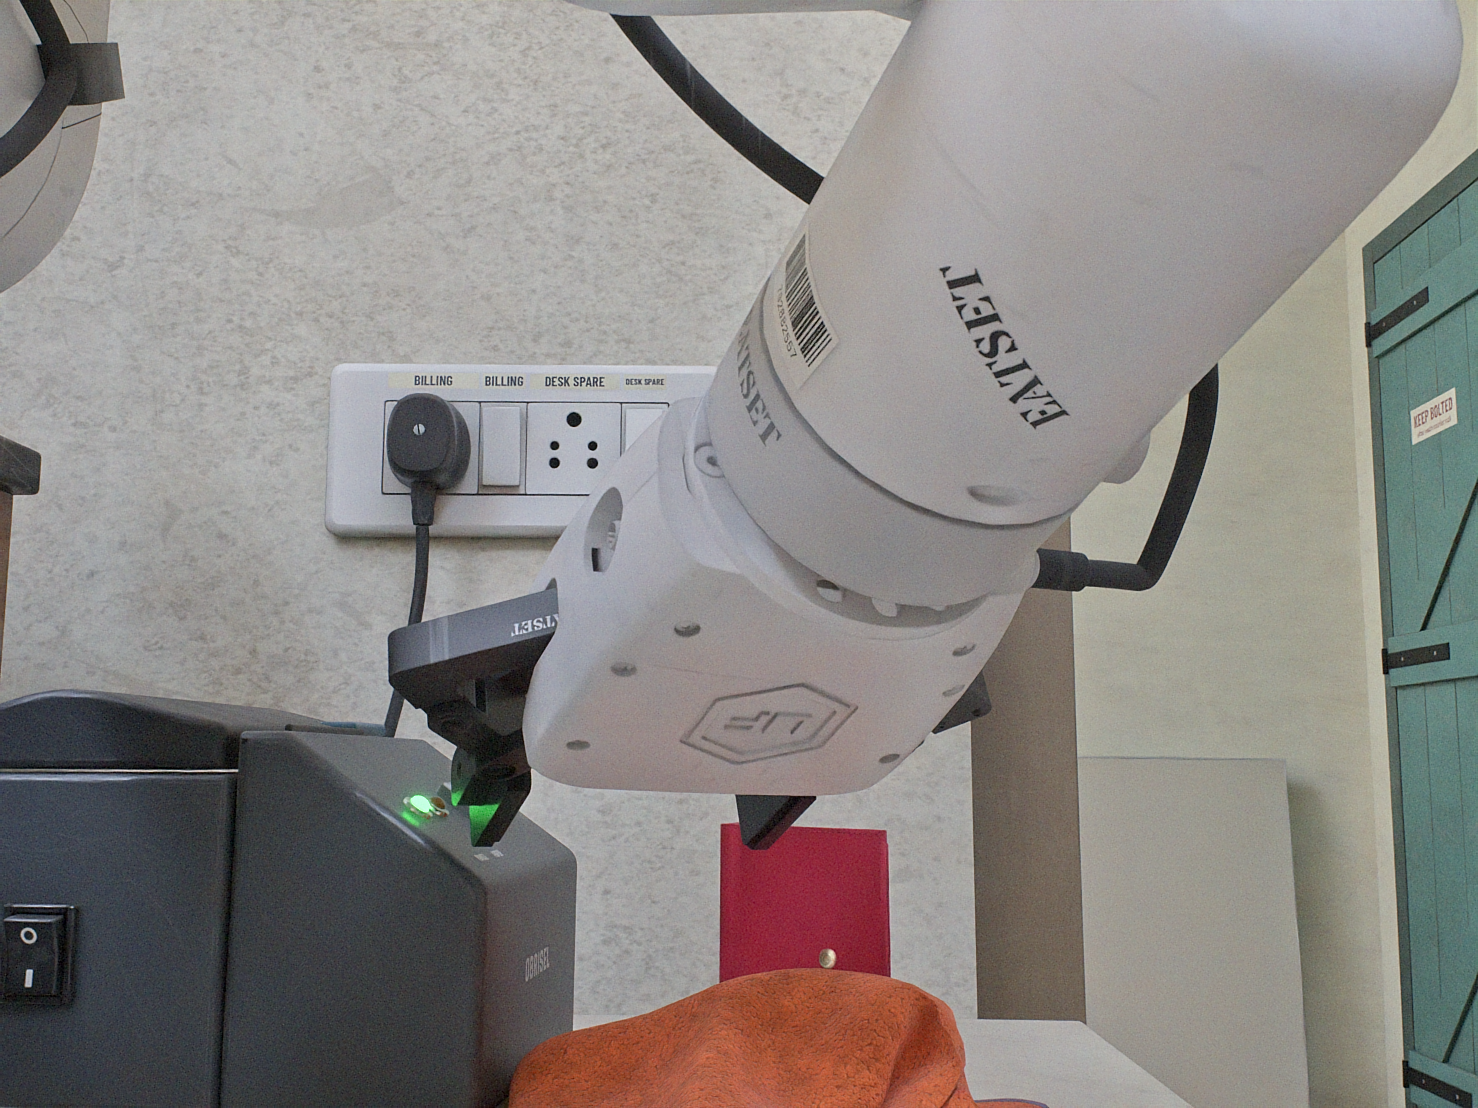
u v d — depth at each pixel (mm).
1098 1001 3356
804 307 261
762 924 519
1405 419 3342
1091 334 230
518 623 347
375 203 771
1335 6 196
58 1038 417
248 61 782
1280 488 3614
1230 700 3547
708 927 719
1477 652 2976
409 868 415
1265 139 200
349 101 779
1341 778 3519
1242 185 206
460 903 412
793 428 270
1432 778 3202
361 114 778
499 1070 428
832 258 252
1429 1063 3171
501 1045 431
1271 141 200
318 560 746
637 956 718
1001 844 761
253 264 768
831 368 258
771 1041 405
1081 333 230
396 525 739
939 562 279
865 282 245
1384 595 3448
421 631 353
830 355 257
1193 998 3355
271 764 422
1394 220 3403
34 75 369
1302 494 3611
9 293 767
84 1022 417
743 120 324
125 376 761
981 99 216
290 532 748
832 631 316
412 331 762
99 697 430
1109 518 3611
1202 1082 3317
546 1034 492
